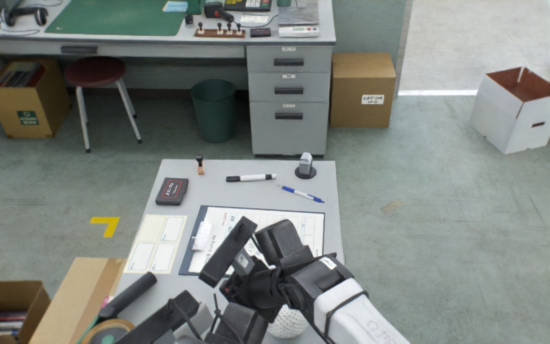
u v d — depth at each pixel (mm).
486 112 2943
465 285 2192
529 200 2593
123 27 2478
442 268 2261
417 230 2436
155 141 3016
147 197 2636
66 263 2310
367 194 2634
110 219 2516
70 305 1598
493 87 2860
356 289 668
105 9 2642
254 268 839
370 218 2499
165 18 2561
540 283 2205
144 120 3189
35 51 2472
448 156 2873
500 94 2818
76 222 2506
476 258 2305
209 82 2984
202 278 774
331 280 688
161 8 2657
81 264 1721
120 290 1144
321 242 1239
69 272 1697
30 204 2611
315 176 1438
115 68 2798
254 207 1342
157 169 2812
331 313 640
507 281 2210
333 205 1345
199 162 1439
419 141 2985
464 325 2046
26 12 2580
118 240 2408
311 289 670
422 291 2167
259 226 1283
